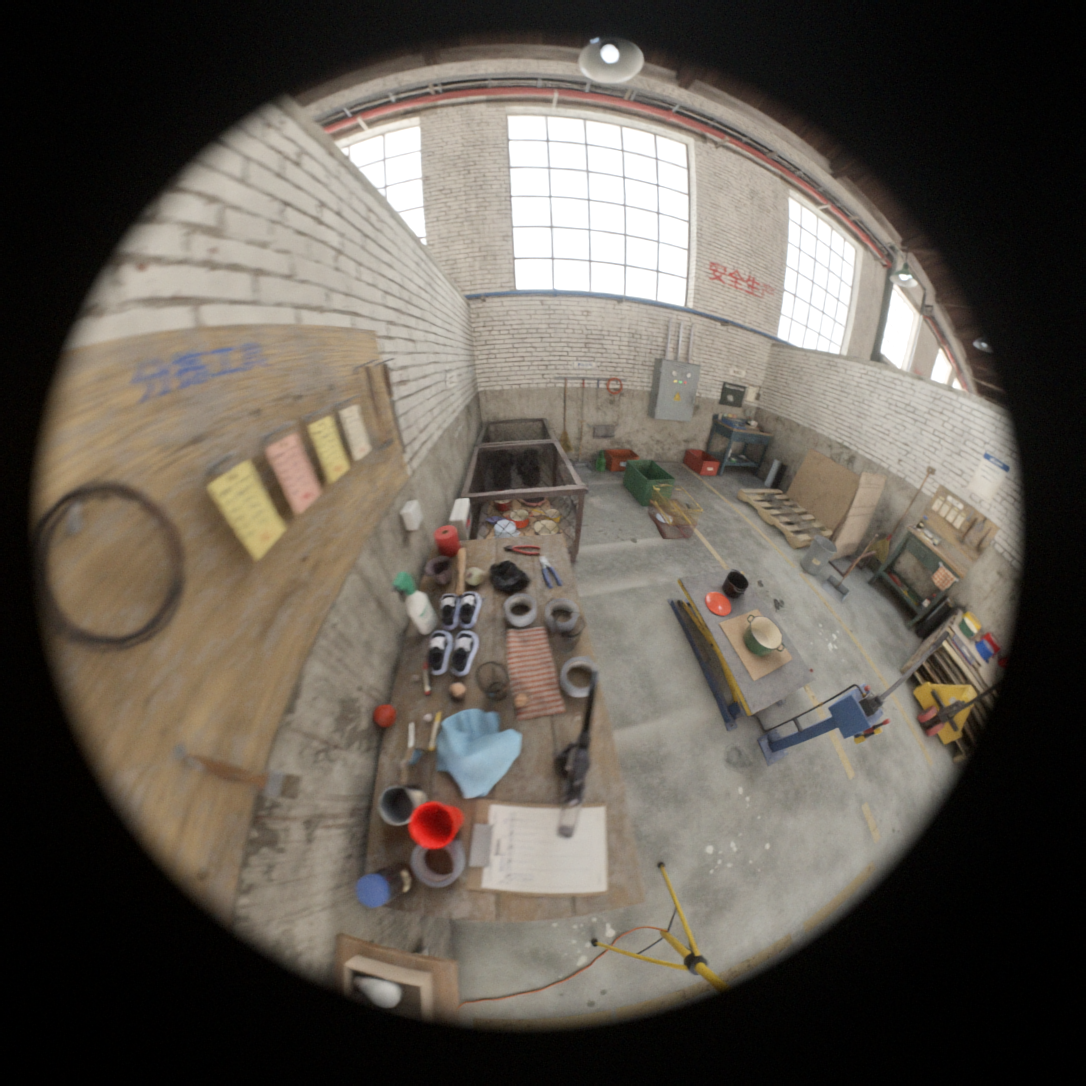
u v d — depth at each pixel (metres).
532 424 3.629
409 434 1.007
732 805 0.690
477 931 0.363
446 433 1.609
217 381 0.190
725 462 3.521
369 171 1.234
